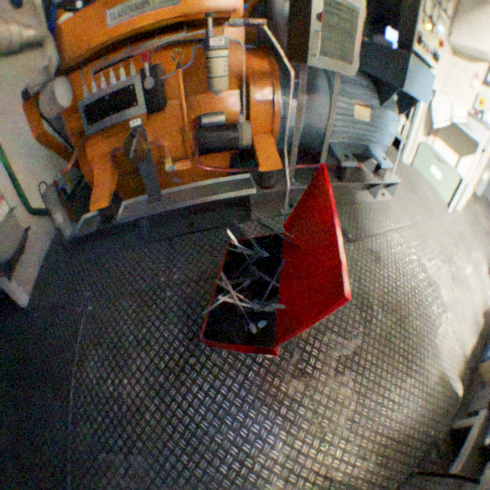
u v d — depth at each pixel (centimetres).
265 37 82.0
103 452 35.3
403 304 67.3
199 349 60.7
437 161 128.9
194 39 55.9
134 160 62.6
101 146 69.0
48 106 37.9
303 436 44.1
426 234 95.9
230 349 56.3
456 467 16.2
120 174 82.7
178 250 86.6
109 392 47.9
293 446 42.6
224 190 86.9
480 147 67.9
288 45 61.9
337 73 63.1
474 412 26.6
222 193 85.5
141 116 68.1
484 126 58.9
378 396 47.5
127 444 39.2
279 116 78.2
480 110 66.3
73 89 48.9
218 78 55.8
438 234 96.6
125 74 56.7
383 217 103.7
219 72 54.5
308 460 39.6
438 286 70.7
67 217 67.9
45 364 46.1
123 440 39.7
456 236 96.6
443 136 125.7
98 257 83.3
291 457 40.7
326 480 35.0
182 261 82.8
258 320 58.9
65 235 69.8
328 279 33.6
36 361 45.2
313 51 50.7
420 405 40.9
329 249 36.6
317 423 46.0
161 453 39.9
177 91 69.7
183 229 93.0
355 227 96.9
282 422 47.1
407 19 41.7
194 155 86.6
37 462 22.6
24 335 49.8
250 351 52.7
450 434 29.1
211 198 82.2
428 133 146.3
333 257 34.2
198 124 71.8
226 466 39.6
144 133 66.0
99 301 68.6
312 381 53.9
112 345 58.2
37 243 75.1
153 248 87.2
